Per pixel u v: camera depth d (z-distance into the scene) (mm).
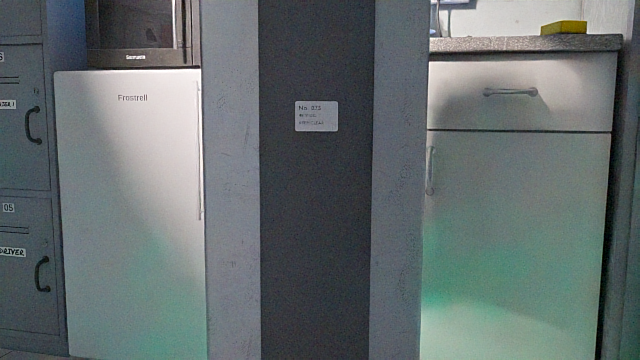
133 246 1440
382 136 594
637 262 1140
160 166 1391
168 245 1414
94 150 1432
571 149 1189
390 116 592
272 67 573
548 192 1212
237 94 576
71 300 1510
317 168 591
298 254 602
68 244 1489
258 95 578
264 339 612
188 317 1427
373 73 583
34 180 1558
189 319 1427
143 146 1396
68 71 1427
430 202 1277
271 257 600
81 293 1499
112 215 1444
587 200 1194
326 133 587
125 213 1434
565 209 1207
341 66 579
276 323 610
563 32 1161
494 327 1277
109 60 1522
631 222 1133
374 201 603
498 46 1175
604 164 1177
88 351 1517
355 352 622
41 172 1549
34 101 1525
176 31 1420
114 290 1472
